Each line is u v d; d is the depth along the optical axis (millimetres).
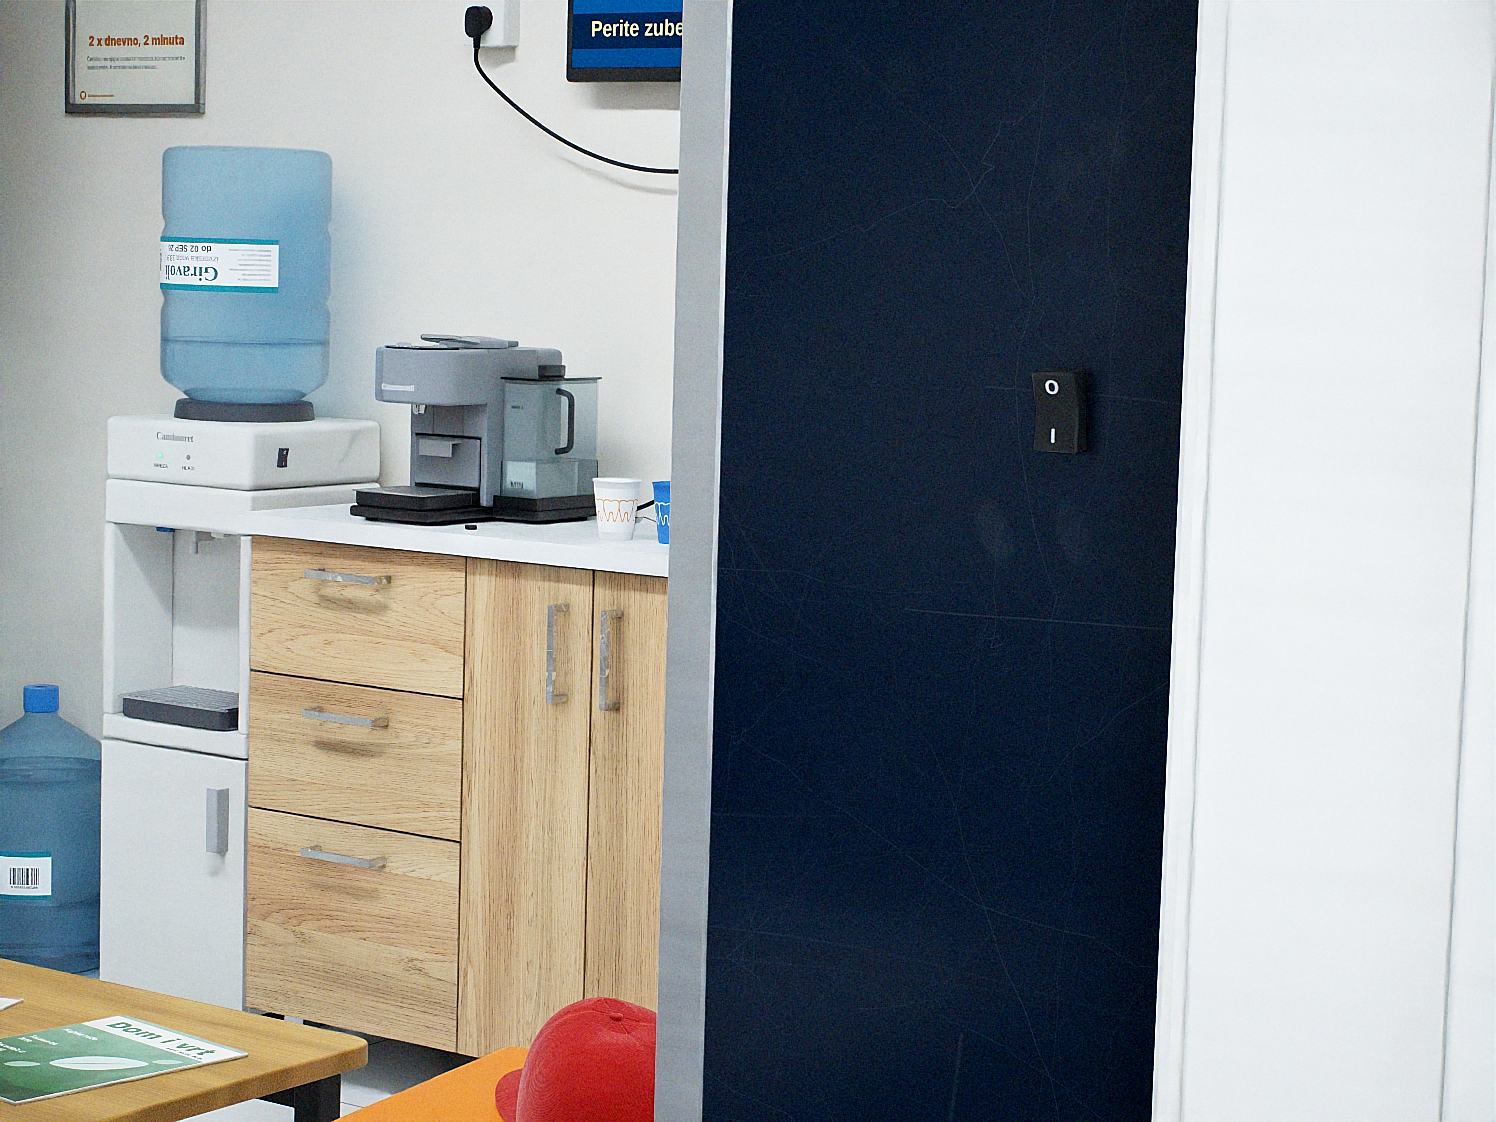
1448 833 431
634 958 4436
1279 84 438
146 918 5108
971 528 843
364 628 4680
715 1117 905
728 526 888
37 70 5622
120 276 5539
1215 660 450
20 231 5674
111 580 5106
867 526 862
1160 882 818
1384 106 430
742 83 876
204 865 5026
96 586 5624
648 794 4402
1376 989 439
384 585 4652
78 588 5651
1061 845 834
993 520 839
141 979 5124
